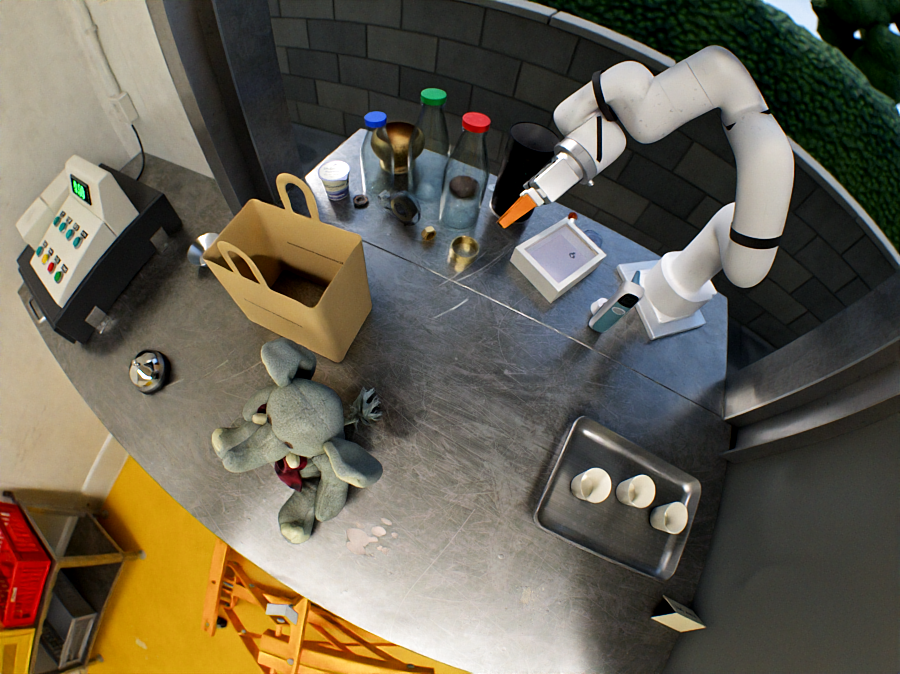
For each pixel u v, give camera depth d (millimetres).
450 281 669
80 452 963
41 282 470
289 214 477
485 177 814
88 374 502
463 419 556
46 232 485
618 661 382
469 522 486
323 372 568
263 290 426
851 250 1061
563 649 397
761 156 277
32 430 707
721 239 466
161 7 253
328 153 2204
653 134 403
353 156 811
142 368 482
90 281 497
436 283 664
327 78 1897
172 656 852
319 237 501
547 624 417
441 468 519
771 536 363
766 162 276
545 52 1293
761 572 339
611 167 1634
